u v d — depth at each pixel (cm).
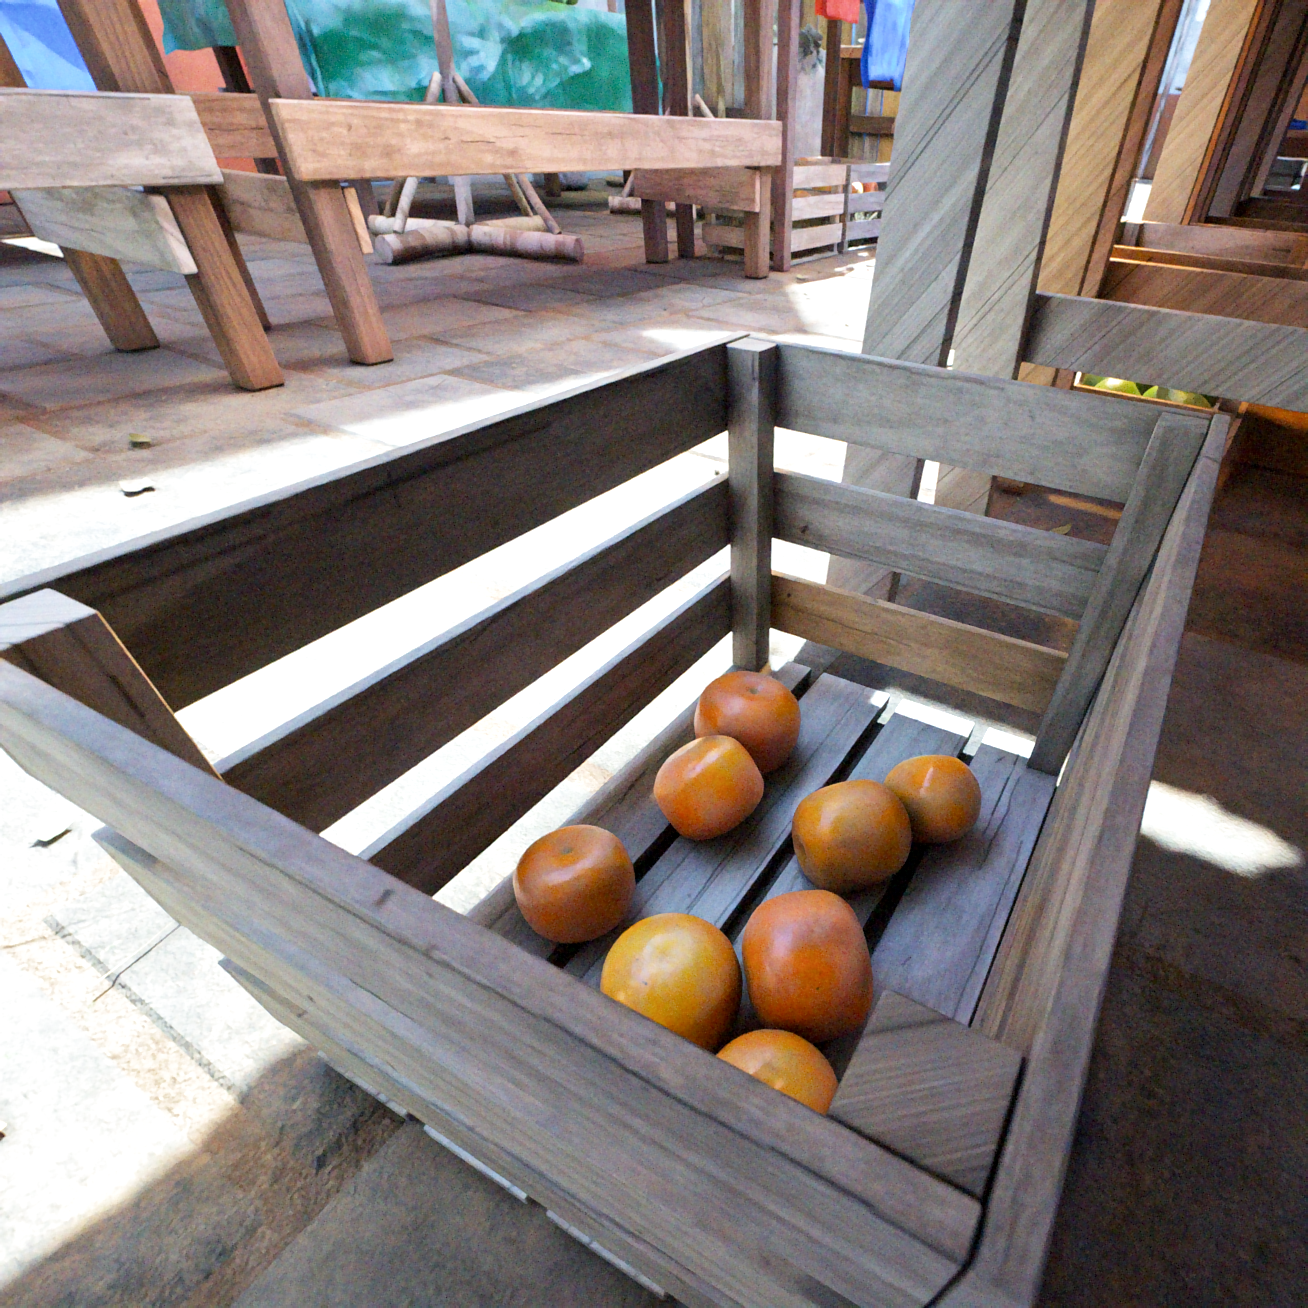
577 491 38.4
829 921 34.1
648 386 40.4
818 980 32.9
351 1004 20.1
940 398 43.6
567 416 35.8
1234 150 175.0
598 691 46.6
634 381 39.2
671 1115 11.3
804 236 235.4
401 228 203.5
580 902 37.7
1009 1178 10.0
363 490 27.9
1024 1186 10.0
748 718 47.6
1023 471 43.9
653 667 51.6
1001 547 47.5
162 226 98.6
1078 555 45.5
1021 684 53.3
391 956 13.8
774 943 33.6
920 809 44.0
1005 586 49.1
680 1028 32.8
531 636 39.2
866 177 253.0
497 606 36.7
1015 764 54.8
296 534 26.2
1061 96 56.3
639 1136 13.2
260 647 26.5
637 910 43.3
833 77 266.4
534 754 43.1
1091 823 16.6
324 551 27.4
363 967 15.8
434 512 31.0
